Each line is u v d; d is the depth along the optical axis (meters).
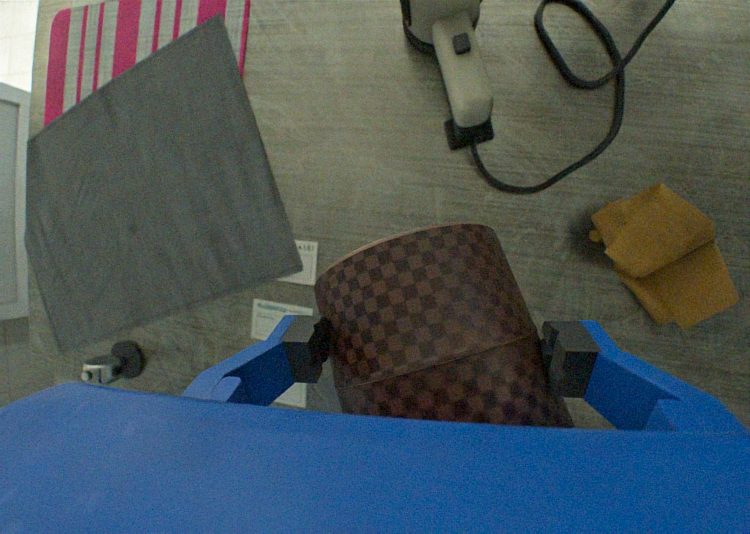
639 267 0.272
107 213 0.432
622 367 0.072
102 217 0.435
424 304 0.089
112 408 0.061
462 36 0.264
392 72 0.345
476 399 0.081
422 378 0.084
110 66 0.413
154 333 0.438
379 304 0.093
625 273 0.316
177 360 0.434
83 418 0.059
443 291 0.090
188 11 0.383
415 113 0.345
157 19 0.393
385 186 0.358
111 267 0.441
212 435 0.054
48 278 0.469
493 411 0.080
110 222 0.433
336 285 0.103
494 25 0.321
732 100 0.285
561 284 0.332
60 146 0.440
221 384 0.076
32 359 0.497
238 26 0.372
